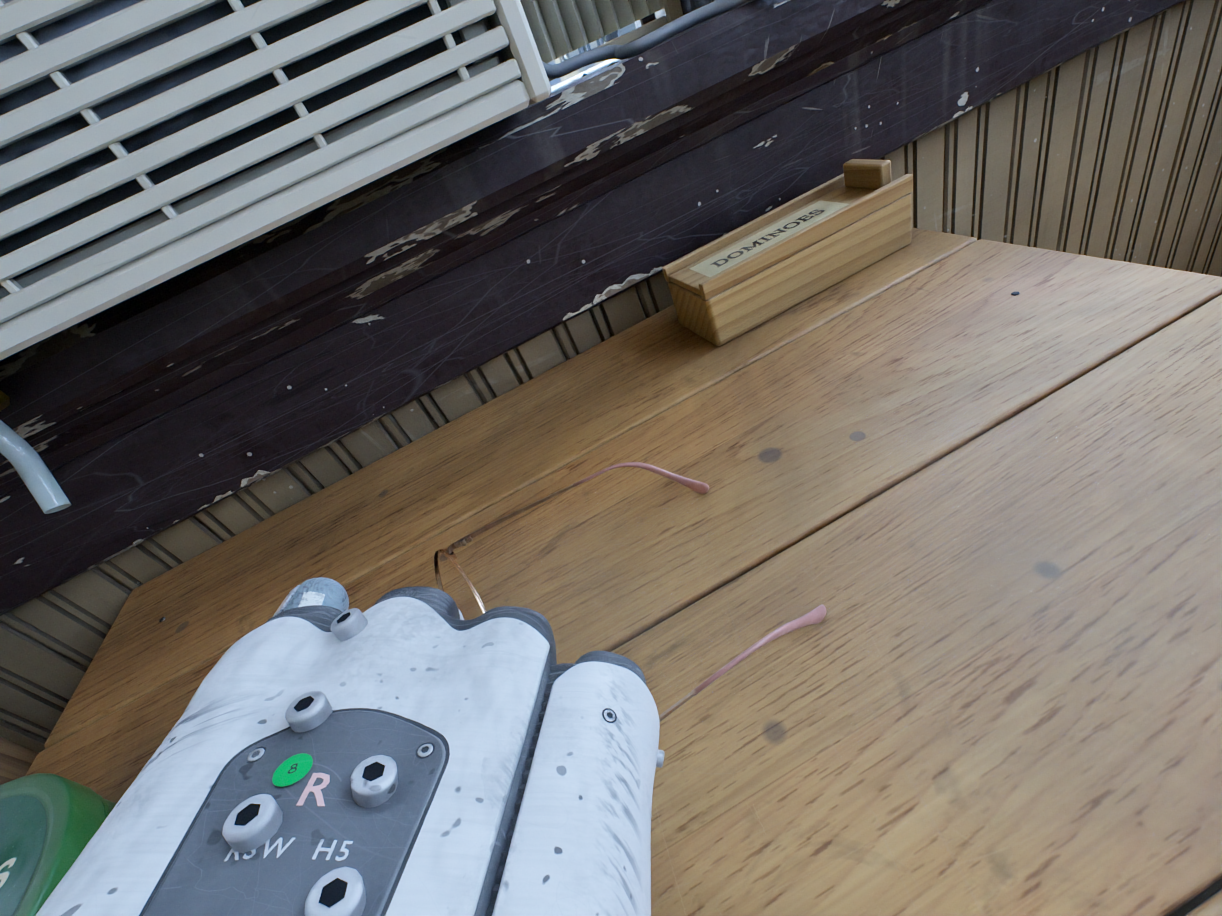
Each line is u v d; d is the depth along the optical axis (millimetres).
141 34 204
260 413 390
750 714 189
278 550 396
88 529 388
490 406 452
